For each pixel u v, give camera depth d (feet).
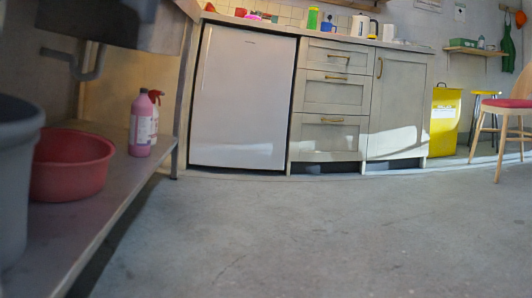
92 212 1.248
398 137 5.971
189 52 4.420
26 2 1.913
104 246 1.545
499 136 10.048
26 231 0.691
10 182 0.612
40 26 1.790
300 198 3.924
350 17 8.028
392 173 5.702
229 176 4.239
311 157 5.026
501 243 2.779
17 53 1.809
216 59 4.622
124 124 3.639
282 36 5.270
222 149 4.368
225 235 2.475
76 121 2.840
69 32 1.955
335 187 4.600
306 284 1.947
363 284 2.046
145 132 2.621
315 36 5.458
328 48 5.612
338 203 3.930
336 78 5.406
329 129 5.320
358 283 2.056
